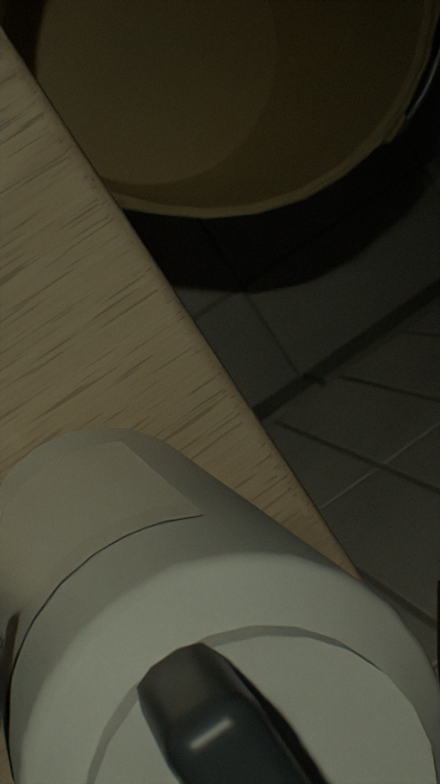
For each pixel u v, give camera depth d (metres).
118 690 0.127
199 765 0.104
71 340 0.249
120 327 0.251
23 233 0.245
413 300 1.172
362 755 0.128
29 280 0.246
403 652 0.136
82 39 1.104
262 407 1.144
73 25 1.101
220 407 0.256
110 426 0.252
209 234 1.148
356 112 0.940
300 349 1.173
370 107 0.922
